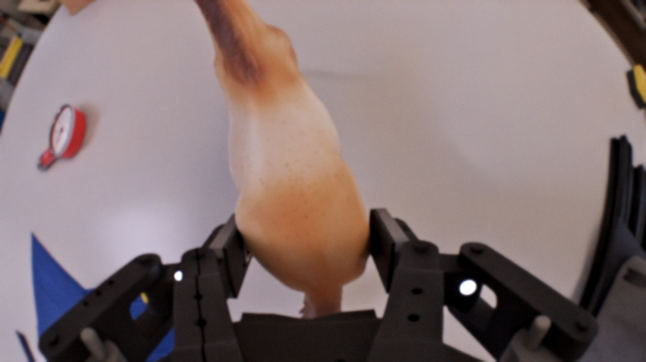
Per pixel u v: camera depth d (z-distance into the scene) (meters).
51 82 0.228
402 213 0.221
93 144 0.221
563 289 0.216
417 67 0.234
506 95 0.235
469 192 0.224
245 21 0.094
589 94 0.244
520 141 0.231
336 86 0.230
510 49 0.242
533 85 0.238
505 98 0.235
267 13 0.237
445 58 0.237
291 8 0.238
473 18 0.244
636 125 0.248
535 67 0.241
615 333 0.121
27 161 0.215
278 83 0.104
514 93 0.236
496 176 0.226
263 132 0.101
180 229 0.216
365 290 0.214
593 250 0.221
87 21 0.239
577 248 0.221
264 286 0.213
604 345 0.128
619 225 0.178
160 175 0.220
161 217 0.216
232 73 0.098
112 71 0.229
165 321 0.071
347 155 0.225
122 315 0.052
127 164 0.220
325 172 0.097
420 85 0.233
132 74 0.229
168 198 0.218
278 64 0.104
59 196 0.213
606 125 0.240
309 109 0.108
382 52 0.235
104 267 0.208
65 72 0.230
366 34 0.237
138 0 0.240
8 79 0.292
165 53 0.232
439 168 0.225
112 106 0.225
